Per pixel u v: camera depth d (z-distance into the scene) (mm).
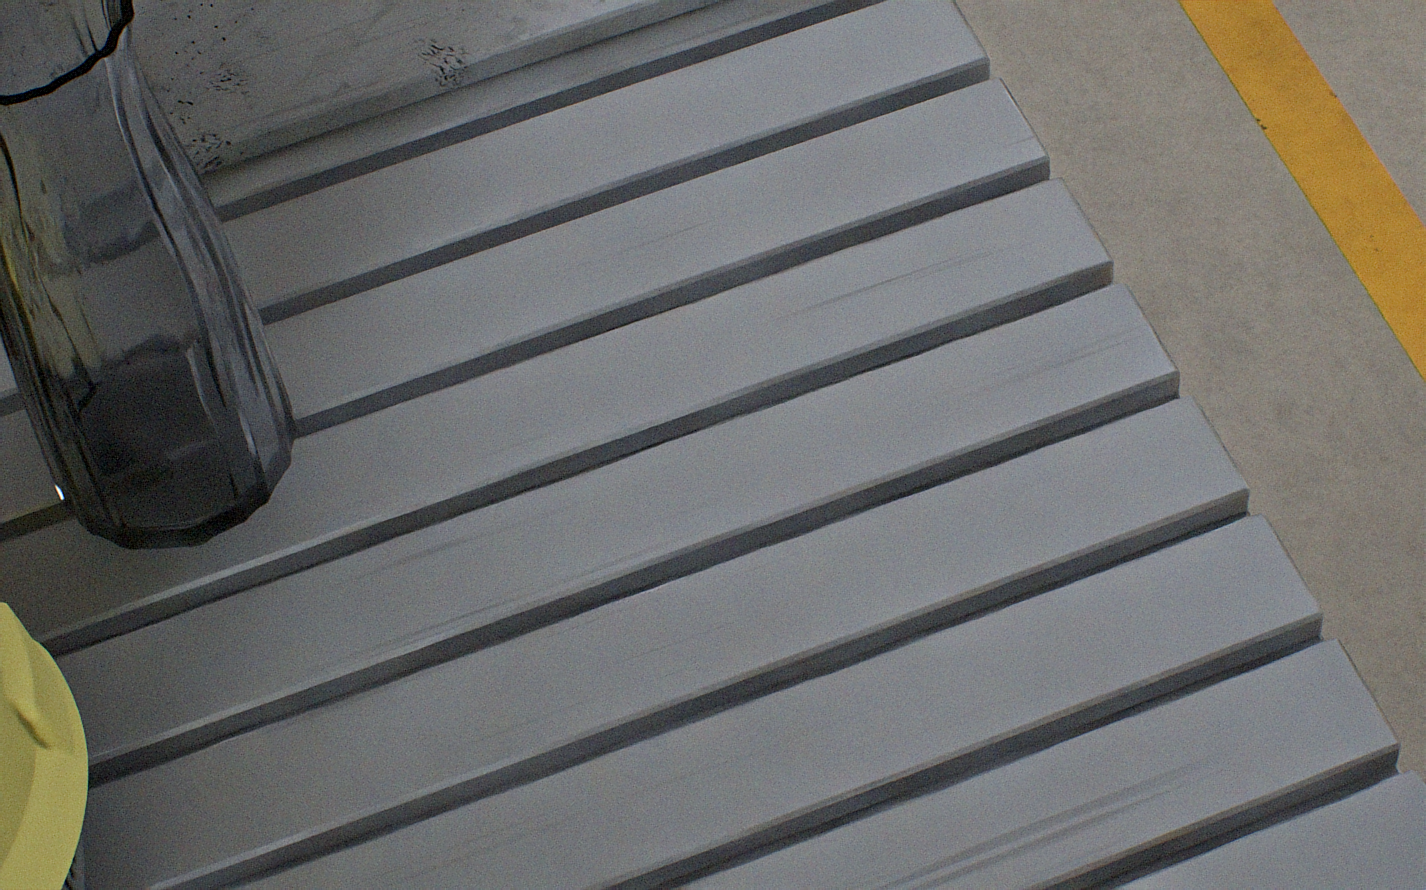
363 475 1007
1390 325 1989
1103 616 952
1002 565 966
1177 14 2168
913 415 1003
